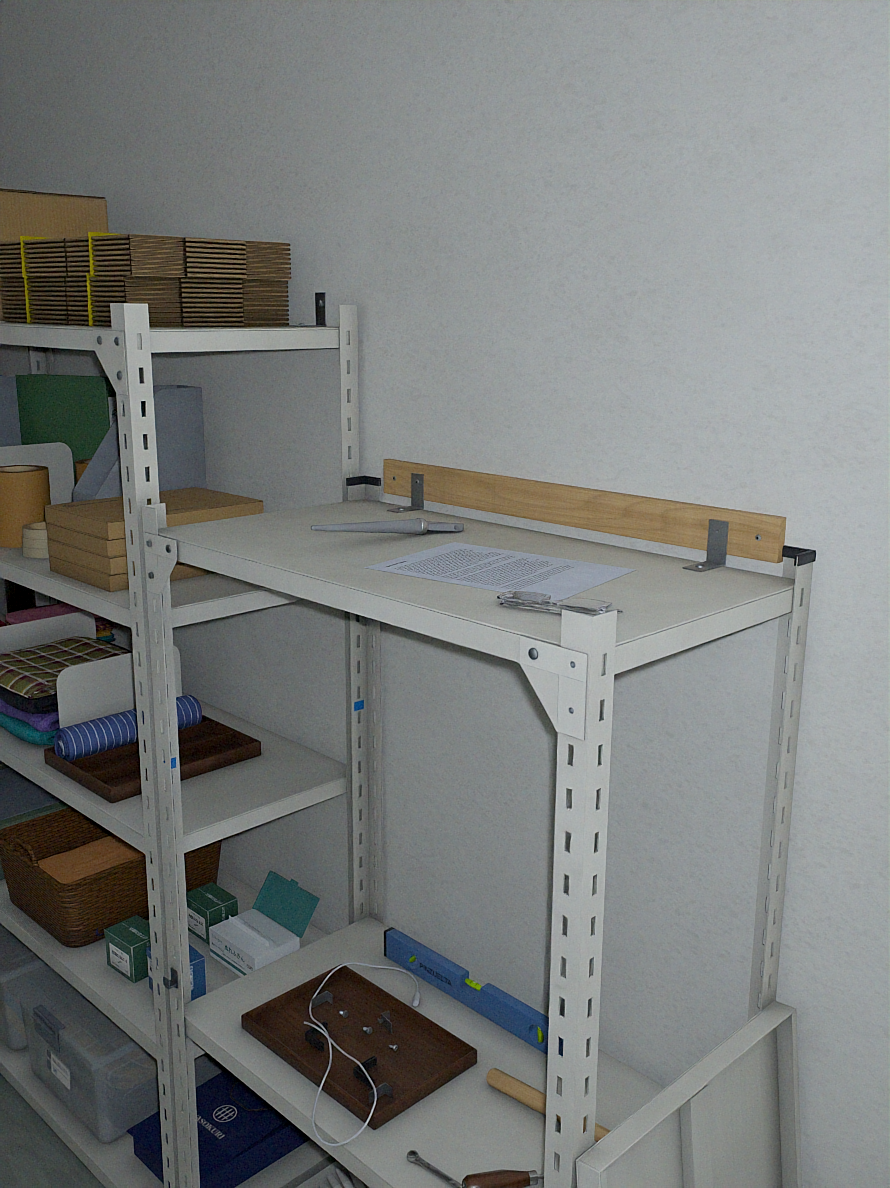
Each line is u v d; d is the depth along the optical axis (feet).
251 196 7.138
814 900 5.097
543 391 5.714
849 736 4.838
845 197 4.466
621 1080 5.876
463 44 5.710
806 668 4.927
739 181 4.771
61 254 6.365
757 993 5.333
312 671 7.533
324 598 4.793
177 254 6.113
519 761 6.283
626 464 5.424
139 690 6.077
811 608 4.862
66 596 6.532
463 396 6.117
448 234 5.997
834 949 5.067
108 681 7.691
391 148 6.191
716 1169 4.977
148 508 5.687
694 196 4.931
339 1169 7.523
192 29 7.277
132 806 6.711
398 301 6.353
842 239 4.501
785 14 4.519
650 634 4.026
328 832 7.714
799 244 4.630
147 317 5.623
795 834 5.107
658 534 5.299
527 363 5.758
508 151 5.618
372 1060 5.925
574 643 3.825
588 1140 4.323
